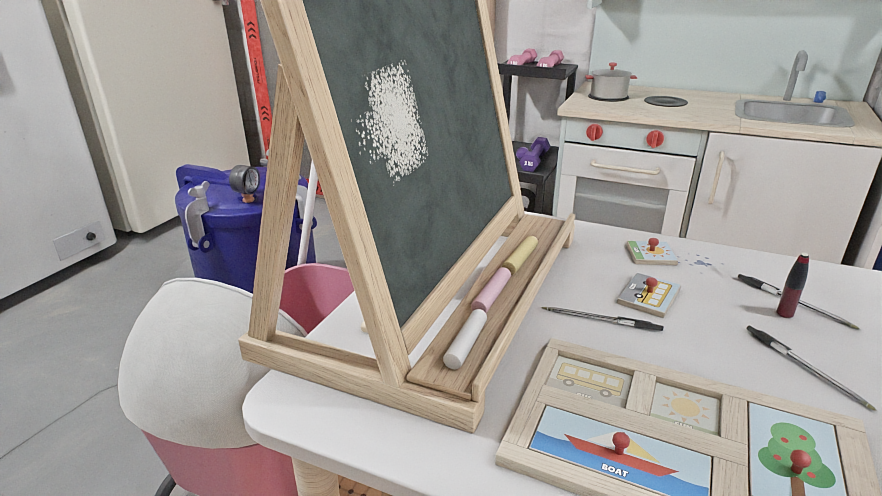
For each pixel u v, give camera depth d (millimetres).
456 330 649
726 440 542
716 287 798
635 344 688
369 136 556
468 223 751
